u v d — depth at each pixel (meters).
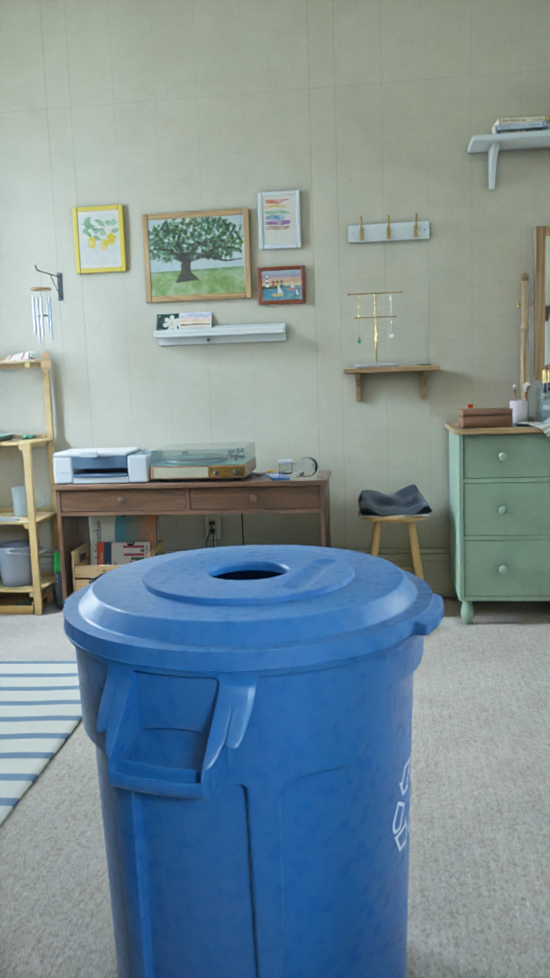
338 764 1.127
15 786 2.193
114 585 1.312
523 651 3.126
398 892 1.283
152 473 3.570
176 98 3.774
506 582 3.411
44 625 3.683
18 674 3.054
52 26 3.797
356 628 1.130
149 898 1.202
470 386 3.786
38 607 3.837
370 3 3.621
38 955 1.556
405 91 3.652
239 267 3.827
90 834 1.966
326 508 3.610
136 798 1.170
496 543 3.395
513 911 1.634
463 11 3.580
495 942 1.547
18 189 3.916
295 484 3.493
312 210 3.767
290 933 1.159
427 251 3.730
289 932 1.159
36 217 3.924
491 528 3.389
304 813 1.136
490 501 3.375
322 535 3.520
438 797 2.080
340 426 3.882
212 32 3.717
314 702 1.099
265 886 1.126
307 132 3.724
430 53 3.619
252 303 3.855
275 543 3.994
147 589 1.267
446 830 1.929
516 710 2.591
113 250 3.886
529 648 3.157
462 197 3.682
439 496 3.869
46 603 4.005
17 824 2.022
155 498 3.589
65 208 3.901
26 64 3.834
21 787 2.186
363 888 1.203
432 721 2.531
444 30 3.600
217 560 1.421
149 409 3.981
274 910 1.133
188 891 1.162
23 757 2.362
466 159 3.659
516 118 3.452
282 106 3.723
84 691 1.234
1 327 4.016
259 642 1.084
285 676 1.082
